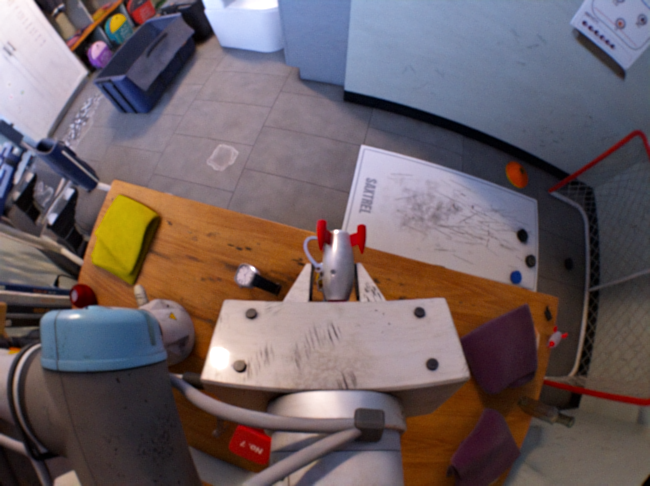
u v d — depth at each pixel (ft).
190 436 1.254
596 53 1.647
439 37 2.981
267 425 0.253
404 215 4.370
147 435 0.218
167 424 0.257
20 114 3.665
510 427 1.218
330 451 0.241
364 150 4.704
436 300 0.452
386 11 2.852
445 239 4.253
